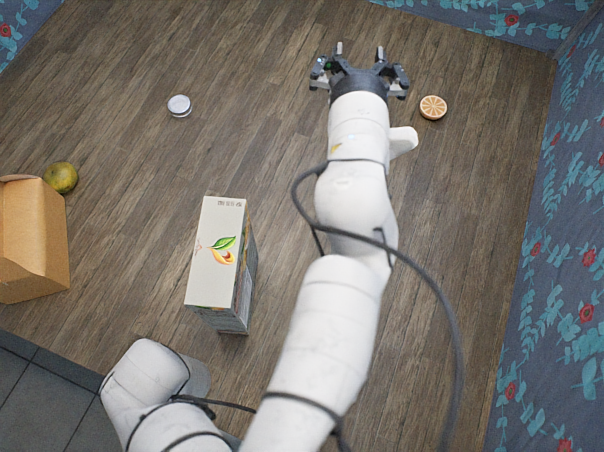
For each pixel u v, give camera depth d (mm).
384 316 924
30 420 1653
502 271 968
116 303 928
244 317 792
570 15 1117
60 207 989
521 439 707
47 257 872
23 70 1186
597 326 624
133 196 1033
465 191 1050
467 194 1046
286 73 1193
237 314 692
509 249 990
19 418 1656
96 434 1637
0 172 1055
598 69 941
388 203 380
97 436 1634
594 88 926
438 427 837
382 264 390
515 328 873
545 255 863
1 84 1166
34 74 1181
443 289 949
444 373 878
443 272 965
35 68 1190
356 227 365
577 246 757
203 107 1143
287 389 284
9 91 1156
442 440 223
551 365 701
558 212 876
